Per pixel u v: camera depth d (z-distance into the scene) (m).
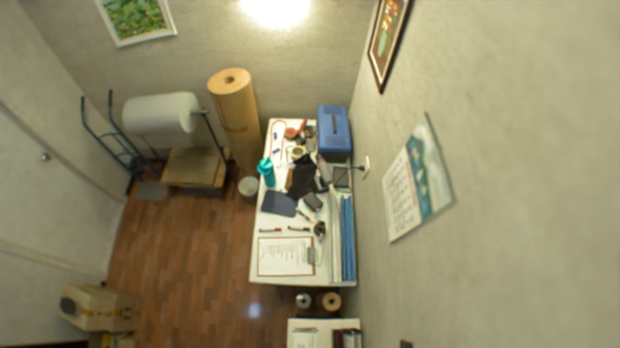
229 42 1.171
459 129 0.425
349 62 1.294
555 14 0.146
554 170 0.196
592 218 0.135
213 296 1.734
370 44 1.025
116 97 1.465
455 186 0.442
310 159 1.493
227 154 2.041
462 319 0.353
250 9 0.992
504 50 0.262
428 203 0.546
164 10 0.919
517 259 0.251
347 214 1.336
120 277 1.722
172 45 1.144
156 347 1.458
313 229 1.257
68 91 1.186
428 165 0.554
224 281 1.804
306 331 0.974
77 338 1.150
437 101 0.508
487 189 0.339
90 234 1.640
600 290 0.110
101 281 1.614
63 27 0.811
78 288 1.126
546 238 0.202
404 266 0.668
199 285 1.770
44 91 0.954
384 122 0.918
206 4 0.939
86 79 1.239
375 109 1.039
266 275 1.166
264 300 1.745
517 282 0.241
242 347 1.544
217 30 1.092
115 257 1.810
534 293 0.204
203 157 1.973
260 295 1.764
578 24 0.120
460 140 0.423
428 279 0.516
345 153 1.403
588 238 0.137
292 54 1.260
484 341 0.275
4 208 0.757
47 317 0.919
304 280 1.163
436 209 0.506
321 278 1.170
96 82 1.289
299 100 1.604
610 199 0.114
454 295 0.398
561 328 0.144
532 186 0.236
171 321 1.592
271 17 1.041
